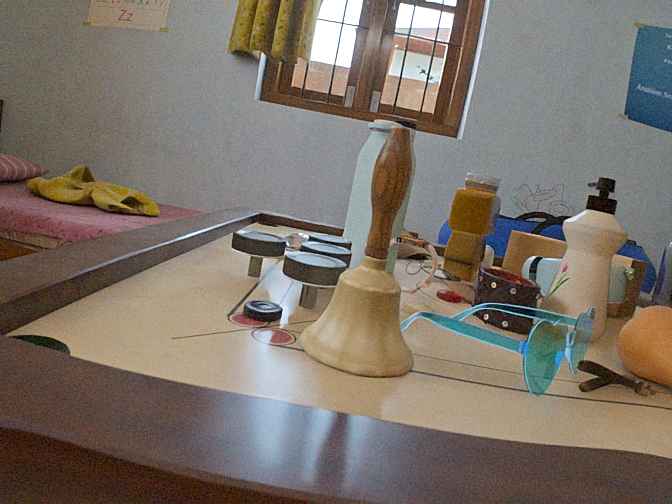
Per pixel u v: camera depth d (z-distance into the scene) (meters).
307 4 1.645
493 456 0.171
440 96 1.975
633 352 0.344
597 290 0.434
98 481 0.130
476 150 1.845
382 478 0.147
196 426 0.156
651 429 0.257
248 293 0.396
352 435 0.170
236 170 1.897
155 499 0.130
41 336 0.233
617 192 1.843
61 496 0.131
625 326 0.365
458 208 0.670
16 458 0.129
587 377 0.340
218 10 1.809
